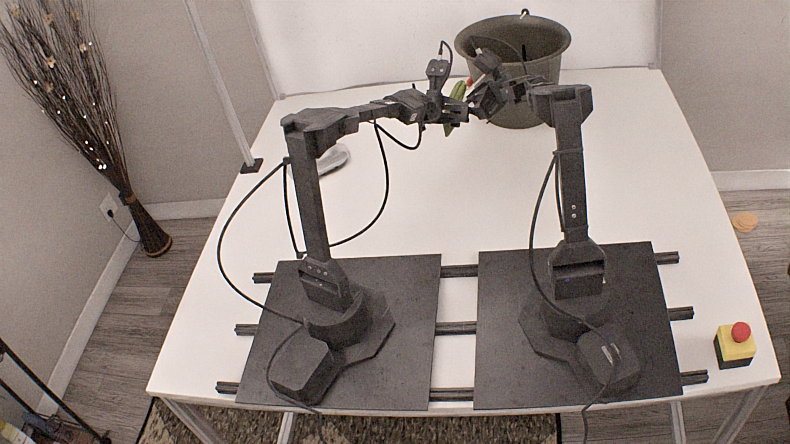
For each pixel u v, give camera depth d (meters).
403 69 1.864
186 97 2.538
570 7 1.629
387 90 1.865
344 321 1.057
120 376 2.325
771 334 1.874
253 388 1.072
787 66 1.989
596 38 1.690
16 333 2.046
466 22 1.717
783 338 1.843
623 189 1.329
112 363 2.389
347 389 1.038
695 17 1.949
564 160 0.899
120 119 2.669
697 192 1.272
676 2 1.925
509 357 1.027
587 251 0.945
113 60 2.422
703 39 2.006
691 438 1.675
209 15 2.229
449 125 1.355
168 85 2.499
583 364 0.952
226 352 1.183
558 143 0.890
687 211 1.234
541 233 1.276
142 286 2.745
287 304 1.222
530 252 0.855
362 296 1.095
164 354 1.204
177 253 2.885
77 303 2.487
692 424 1.712
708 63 2.074
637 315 1.032
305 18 1.756
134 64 2.430
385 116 1.067
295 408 1.074
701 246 1.150
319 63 1.867
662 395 0.896
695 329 1.005
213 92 2.504
